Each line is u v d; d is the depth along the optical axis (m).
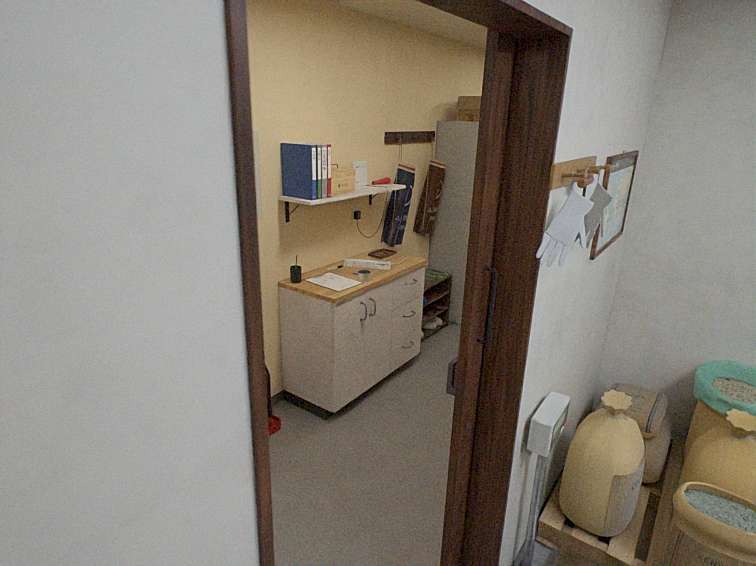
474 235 1.380
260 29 2.505
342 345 2.897
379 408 3.175
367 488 2.494
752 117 2.286
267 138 2.686
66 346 0.394
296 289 2.887
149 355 0.456
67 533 0.428
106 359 0.423
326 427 2.967
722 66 2.305
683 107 2.429
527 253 1.420
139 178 0.414
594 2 1.353
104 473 0.444
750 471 1.894
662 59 2.432
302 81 2.809
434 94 4.009
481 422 1.659
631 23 1.764
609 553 2.016
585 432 2.086
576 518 2.092
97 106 0.376
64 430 0.407
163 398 0.478
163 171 0.430
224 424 0.551
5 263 0.348
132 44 0.387
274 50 2.603
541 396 1.834
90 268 0.396
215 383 0.528
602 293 2.484
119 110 0.389
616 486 1.973
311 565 2.064
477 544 1.801
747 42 2.234
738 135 2.331
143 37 0.393
